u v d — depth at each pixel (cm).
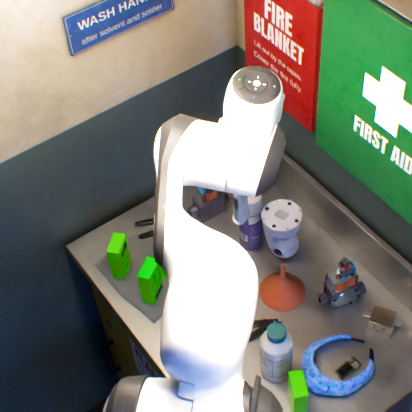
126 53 161.9
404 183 126.3
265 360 154.1
